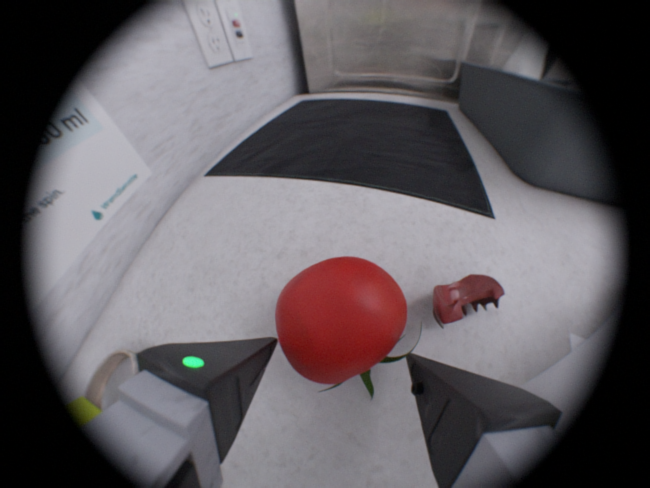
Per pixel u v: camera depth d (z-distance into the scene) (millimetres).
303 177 205
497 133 210
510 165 190
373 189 183
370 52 353
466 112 306
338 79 438
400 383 91
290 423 84
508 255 125
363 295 67
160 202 203
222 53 211
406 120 292
